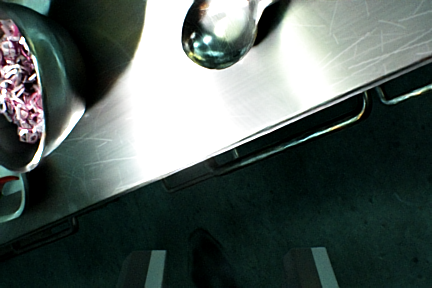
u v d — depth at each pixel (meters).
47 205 0.626
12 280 2.799
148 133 0.495
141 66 0.481
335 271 1.569
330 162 1.500
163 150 0.488
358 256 1.511
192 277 1.945
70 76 0.496
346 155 1.465
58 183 0.601
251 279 1.775
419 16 0.327
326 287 0.133
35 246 1.116
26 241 2.148
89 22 0.510
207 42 0.426
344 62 0.364
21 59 0.533
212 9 0.416
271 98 0.405
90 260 2.314
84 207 0.582
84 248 2.321
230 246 1.799
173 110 0.469
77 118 0.526
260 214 1.691
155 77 0.474
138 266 0.144
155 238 2.020
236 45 0.411
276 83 0.400
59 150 0.586
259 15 0.377
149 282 0.137
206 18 0.421
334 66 0.369
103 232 2.211
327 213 1.542
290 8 0.379
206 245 1.865
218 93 0.435
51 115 0.486
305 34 0.377
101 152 0.542
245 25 0.403
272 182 1.636
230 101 0.429
